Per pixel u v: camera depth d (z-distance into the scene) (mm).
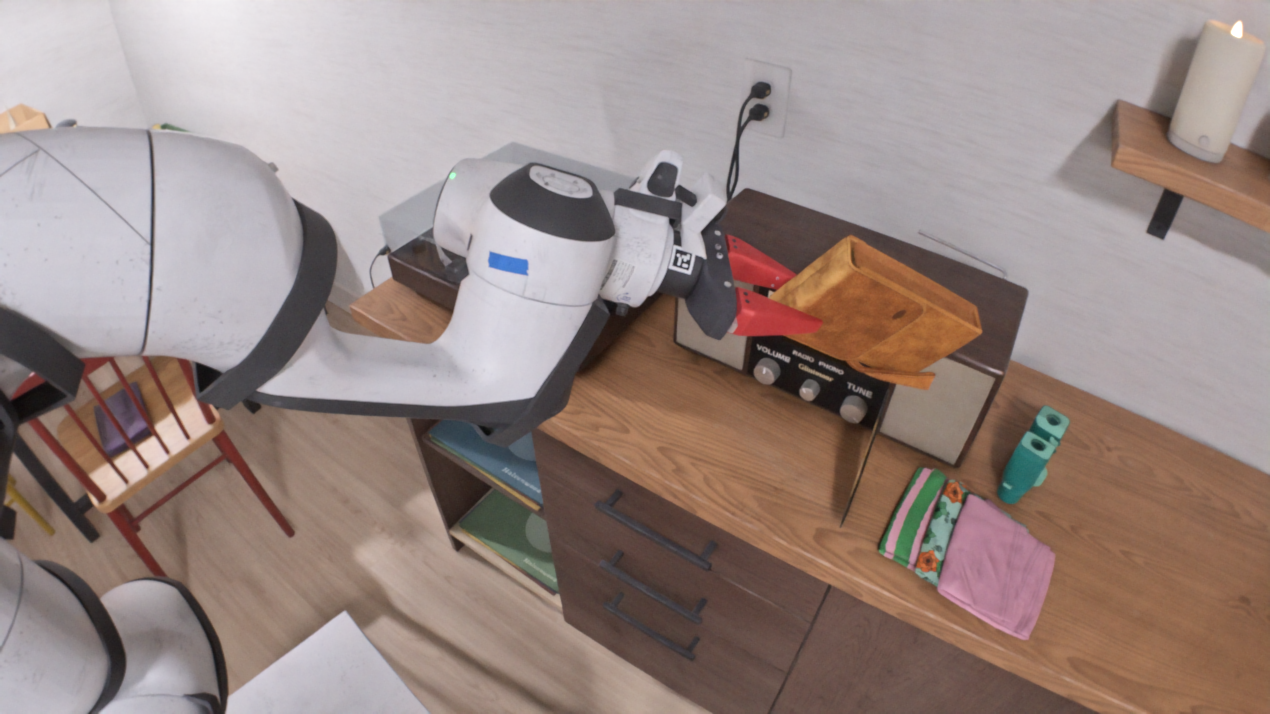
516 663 1500
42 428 1055
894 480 867
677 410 965
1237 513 786
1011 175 900
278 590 1609
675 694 1447
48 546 1631
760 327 567
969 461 887
